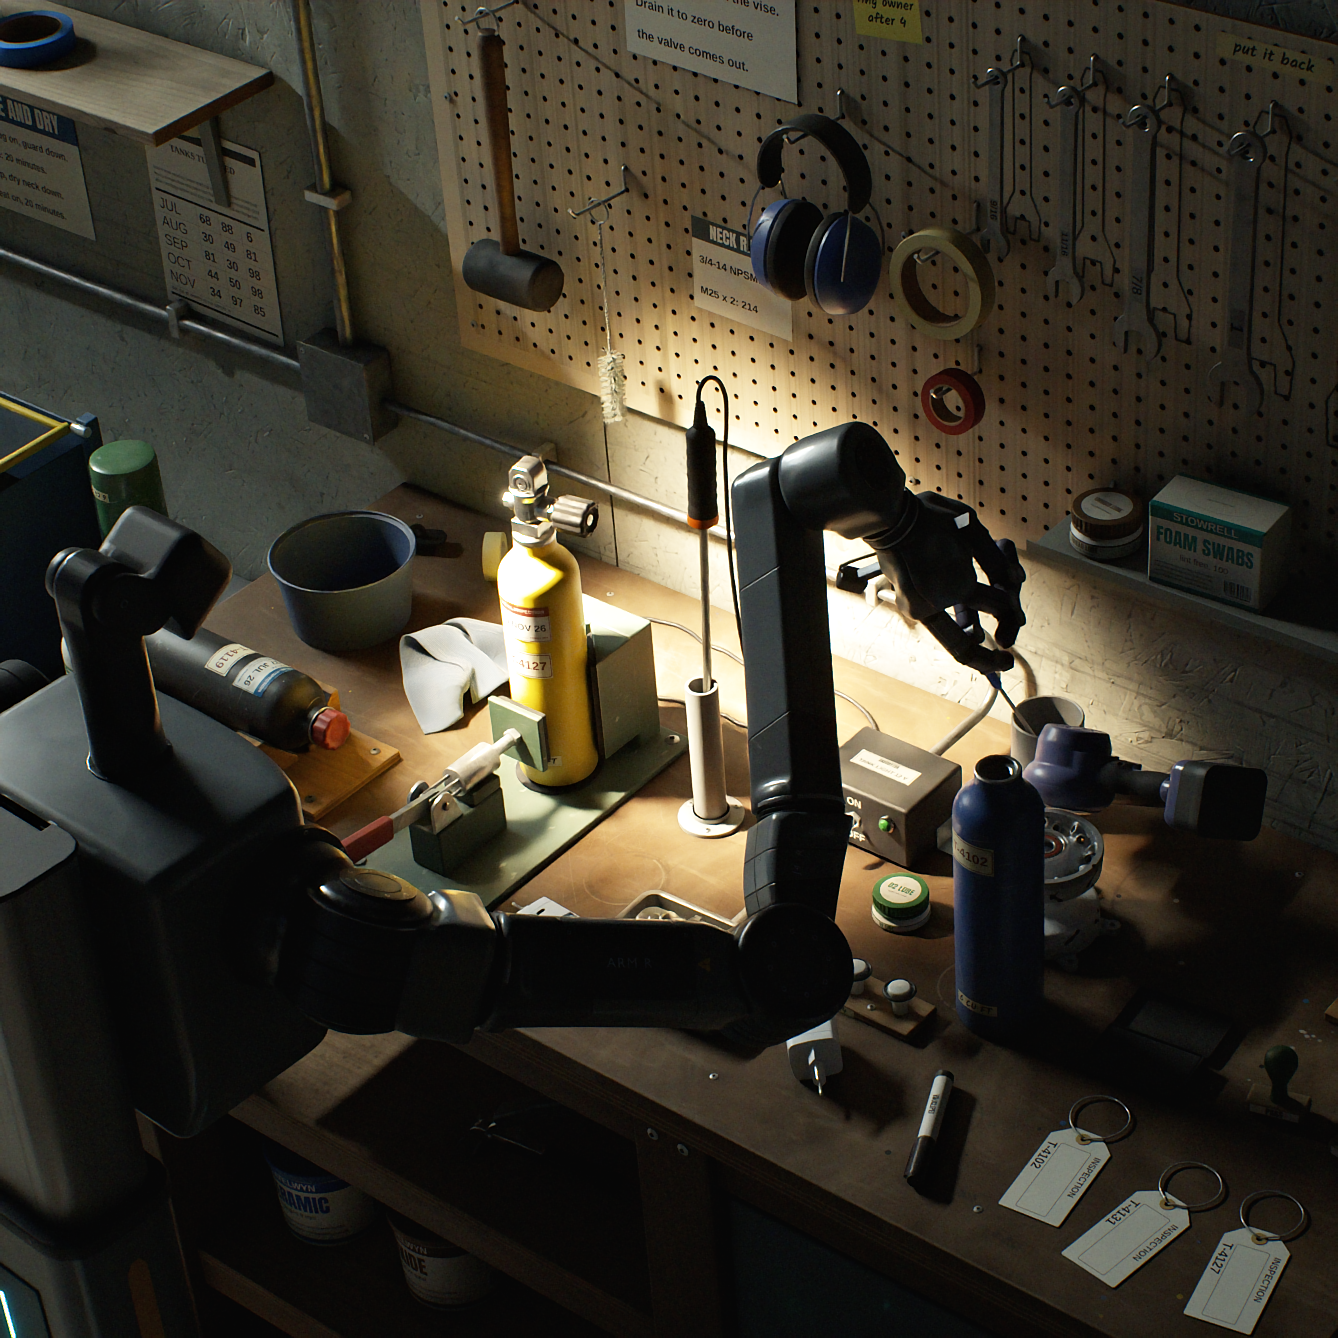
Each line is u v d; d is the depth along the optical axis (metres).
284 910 2.440
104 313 3.956
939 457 3.092
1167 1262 2.625
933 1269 2.683
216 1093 2.543
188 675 3.267
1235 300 2.698
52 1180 2.502
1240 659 3.003
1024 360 2.963
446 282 3.490
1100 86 2.737
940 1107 2.773
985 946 2.799
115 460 3.706
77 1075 2.460
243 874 2.457
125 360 3.978
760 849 2.602
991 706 3.203
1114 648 3.104
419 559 3.578
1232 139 2.621
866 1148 2.760
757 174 2.968
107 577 2.405
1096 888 3.027
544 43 3.161
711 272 3.169
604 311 3.304
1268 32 2.597
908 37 2.849
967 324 2.880
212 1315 3.786
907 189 2.943
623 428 3.419
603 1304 3.172
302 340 3.715
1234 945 2.945
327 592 3.373
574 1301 3.207
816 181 3.014
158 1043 2.516
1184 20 2.646
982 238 2.849
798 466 2.659
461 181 3.348
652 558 3.498
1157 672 3.083
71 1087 2.460
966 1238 2.663
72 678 2.624
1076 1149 2.739
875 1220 2.699
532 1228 3.233
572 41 3.133
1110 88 2.732
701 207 3.133
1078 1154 2.734
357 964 2.407
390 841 3.147
